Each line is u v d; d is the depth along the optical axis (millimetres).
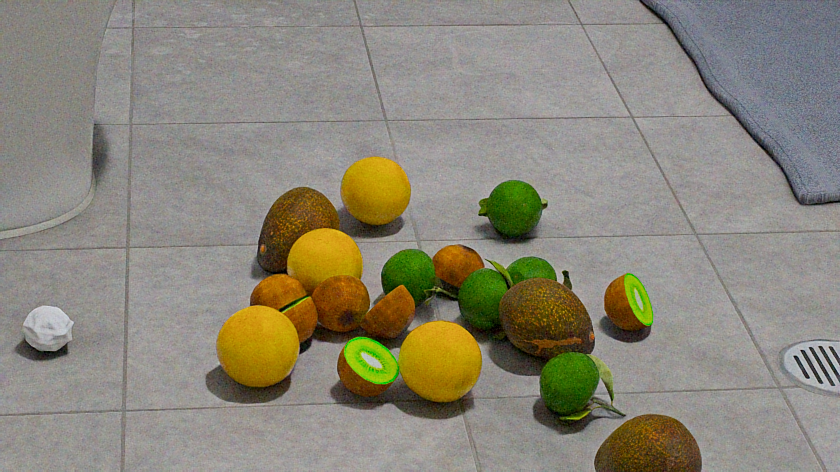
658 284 1858
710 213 2003
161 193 1986
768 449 1608
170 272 1836
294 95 2231
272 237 1814
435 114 2200
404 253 1774
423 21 2463
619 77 2325
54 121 1856
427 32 2430
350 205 1909
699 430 1629
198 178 2022
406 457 1573
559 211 1991
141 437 1581
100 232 1903
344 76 2289
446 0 2537
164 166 2044
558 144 2141
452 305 1803
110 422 1599
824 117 2224
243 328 1622
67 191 1911
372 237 1920
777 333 1783
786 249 1937
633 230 1960
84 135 1910
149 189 1994
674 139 2168
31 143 1850
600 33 2454
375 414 1628
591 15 2511
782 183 2076
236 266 1852
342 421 1616
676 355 1740
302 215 1814
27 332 1680
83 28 1816
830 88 2302
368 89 2257
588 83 2303
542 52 2387
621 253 1913
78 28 1810
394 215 1914
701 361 1732
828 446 1616
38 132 1849
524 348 1697
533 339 1681
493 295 1725
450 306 1801
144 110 2174
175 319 1756
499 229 1916
